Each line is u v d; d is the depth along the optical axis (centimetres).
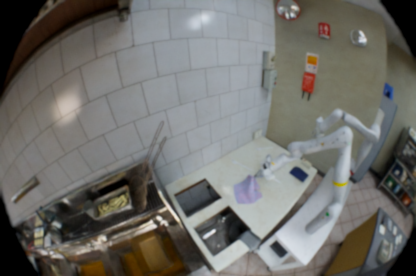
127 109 62.7
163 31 52.1
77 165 53.6
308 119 189.5
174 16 49.8
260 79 110.6
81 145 52.3
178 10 48.5
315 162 201.5
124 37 42.7
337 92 128.1
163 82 67.8
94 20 25.6
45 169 35.9
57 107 34.6
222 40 73.0
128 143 71.5
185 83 75.7
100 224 59.8
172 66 65.9
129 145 72.5
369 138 42.4
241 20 70.4
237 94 103.7
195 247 66.0
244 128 129.9
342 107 129.3
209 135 107.5
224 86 92.9
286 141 248.0
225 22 66.3
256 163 119.7
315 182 188.2
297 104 197.6
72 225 50.7
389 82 70.5
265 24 81.8
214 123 104.5
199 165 117.4
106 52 41.3
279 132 255.8
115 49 43.4
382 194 105.7
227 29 70.0
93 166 61.5
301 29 125.0
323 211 51.9
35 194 27.9
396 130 82.1
